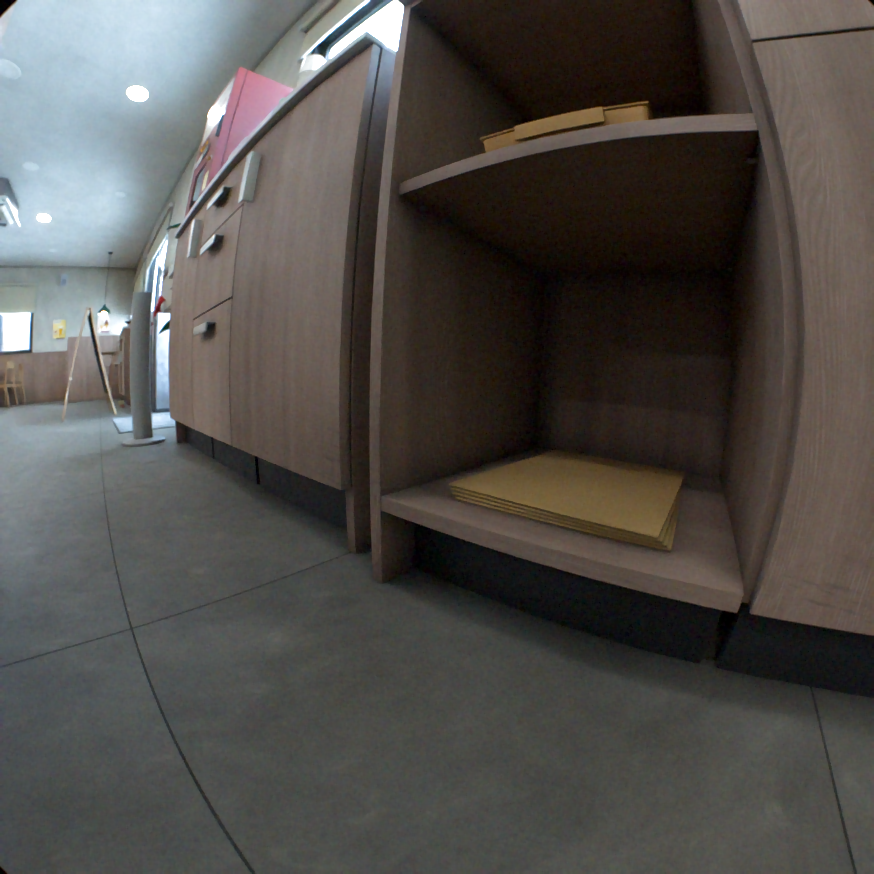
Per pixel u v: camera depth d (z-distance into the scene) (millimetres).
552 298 686
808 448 164
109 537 442
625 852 110
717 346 506
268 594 389
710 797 129
